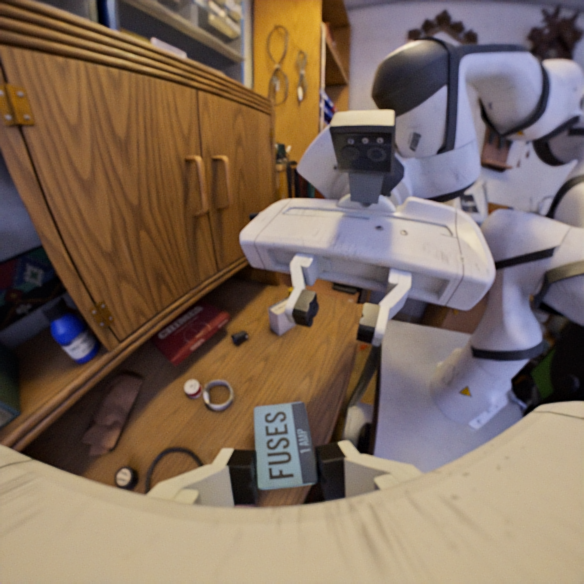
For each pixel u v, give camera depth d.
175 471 0.221
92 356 0.198
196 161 0.252
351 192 0.138
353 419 0.778
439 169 0.157
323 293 0.728
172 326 0.441
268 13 0.361
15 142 0.064
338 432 0.849
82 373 0.175
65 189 0.121
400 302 0.110
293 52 0.443
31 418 0.105
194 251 0.345
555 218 0.162
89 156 0.131
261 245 0.149
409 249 0.113
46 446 0.175
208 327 0.446
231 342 0.494
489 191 0.805
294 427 0.076
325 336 0.519
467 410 0.265
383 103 0.138
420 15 0.427
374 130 0.088
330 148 0.153
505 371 0.206
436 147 0.141
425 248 0.111
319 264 0.146
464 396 0.269
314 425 0.319
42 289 0.233
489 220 0.208
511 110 0.129
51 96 0.071
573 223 0.133
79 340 0.178
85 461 0.185
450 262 0.100
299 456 0.066
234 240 0.448
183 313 0.486
